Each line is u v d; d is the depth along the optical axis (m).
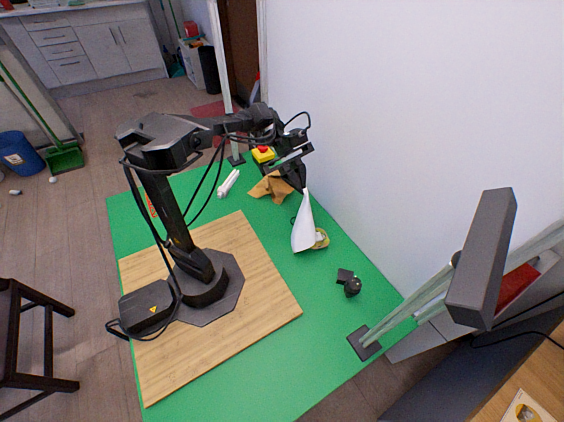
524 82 0.297
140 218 0.821
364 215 0.669
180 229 0.449
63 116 2.216
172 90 3.164
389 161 0.523
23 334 1.347
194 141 0.355
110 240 1.732
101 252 1.671
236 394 0.525
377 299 0.655
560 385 0.600
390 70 0.442
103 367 1.253
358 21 0.461
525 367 0.623
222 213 0.836
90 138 2.495
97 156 2.315
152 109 2.862
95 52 2.839
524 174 0.331
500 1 0.288
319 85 0.627
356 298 0.656
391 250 0.627
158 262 0.703
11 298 1.035
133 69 3.127
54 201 1.958
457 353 1.195
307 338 0.594
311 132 0.741
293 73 0.706
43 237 1.744
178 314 0.605
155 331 0.557
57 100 2.981
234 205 0.859
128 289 0.653
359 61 0.493
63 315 1.368
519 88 0.303
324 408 1.156
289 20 0.632
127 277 0.674
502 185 0.358
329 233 0.787
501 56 0.306
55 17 2.509
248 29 2.225
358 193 0.656
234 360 0.564
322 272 0.703
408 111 0.442
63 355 1.286
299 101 0.734
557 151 0.294
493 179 0.365
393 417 0.995
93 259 1.637
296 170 0.658
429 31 0.364
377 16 0.425
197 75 3.041
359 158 0.600
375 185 0.588
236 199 0.877
